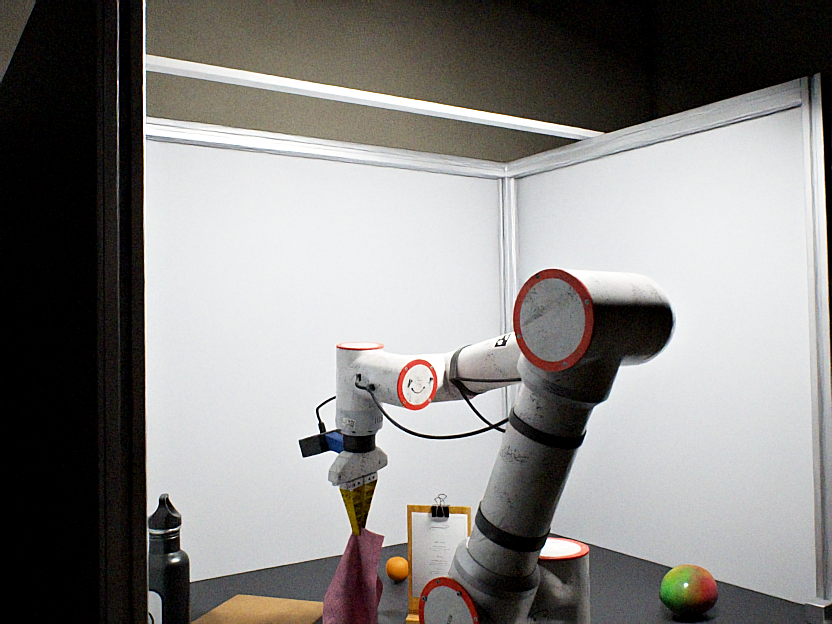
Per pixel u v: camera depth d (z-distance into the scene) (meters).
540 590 1.077
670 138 1.777
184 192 1.747
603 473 1.946
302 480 1.876
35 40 1.090
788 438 1.544
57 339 0.935
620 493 1.900
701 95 2.628
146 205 1.702
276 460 1.843
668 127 1.736
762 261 1.592
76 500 0.839
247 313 1.817
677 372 1.764
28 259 1.134
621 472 1.898
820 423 1.454
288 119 2.025
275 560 1.833
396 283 2.035
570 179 2.042
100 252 0.761
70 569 0.868
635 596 1.586
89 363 0.785
